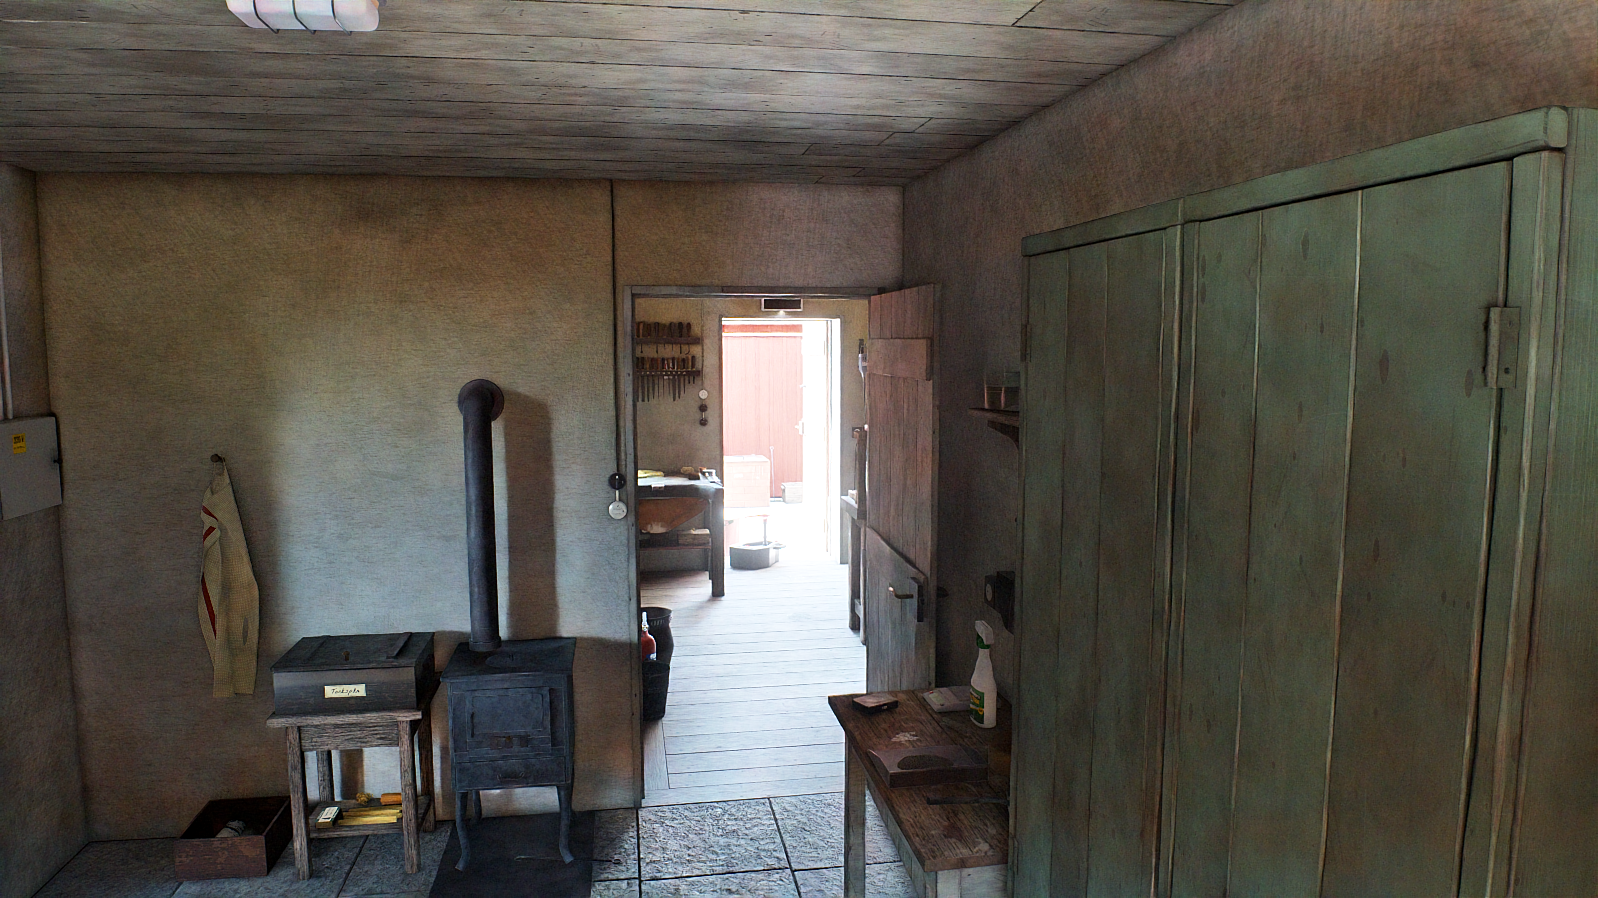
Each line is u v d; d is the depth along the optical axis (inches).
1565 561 27.64
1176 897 45.36
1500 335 27.72
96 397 140.55
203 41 78.74
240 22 74.17
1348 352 33.91
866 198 156.65
